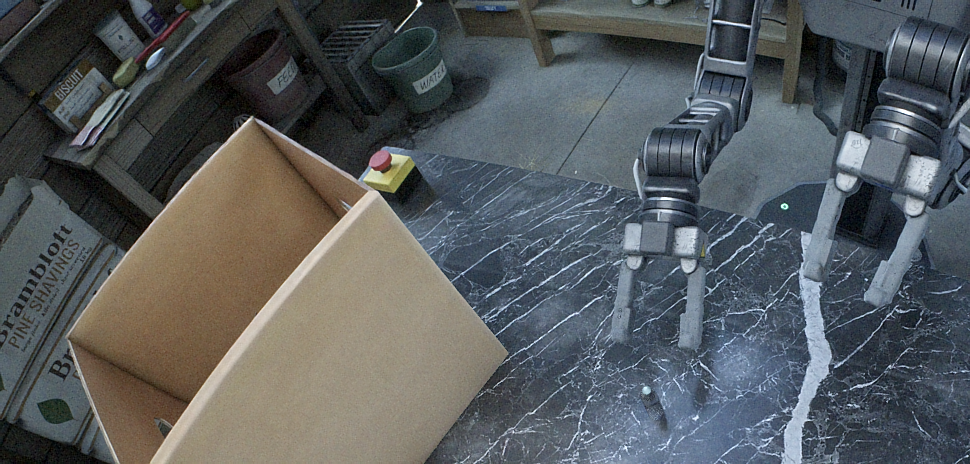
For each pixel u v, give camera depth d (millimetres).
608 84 2123
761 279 760
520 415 697
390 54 1993
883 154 413
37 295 1019
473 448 681
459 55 2315
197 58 1281
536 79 2174
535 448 678
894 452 655
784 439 669
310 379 447
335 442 509
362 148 2090
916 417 671
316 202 632
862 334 720
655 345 727
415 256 498
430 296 542
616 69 2163
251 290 602
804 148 1916
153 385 516
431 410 633
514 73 2207
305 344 426
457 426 694
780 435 671
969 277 1670
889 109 418
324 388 467
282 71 1672
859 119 1078
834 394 688
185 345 541
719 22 749
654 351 724
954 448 652
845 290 748
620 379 710
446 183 874
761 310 741
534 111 2083
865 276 755
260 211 563
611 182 1890
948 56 385
